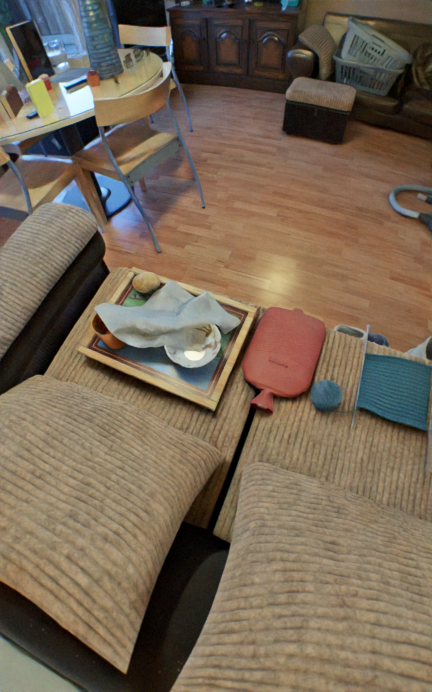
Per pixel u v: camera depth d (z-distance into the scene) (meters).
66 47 4.183
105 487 0.433
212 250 1.627
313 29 1.932
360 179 1.916
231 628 0.296
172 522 0.464
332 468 0.699
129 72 1.208
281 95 2.613
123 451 0.522
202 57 2.542
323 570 0.365
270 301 1.460
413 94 2.072
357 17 2.038
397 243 1.626
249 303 0.925
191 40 2.415
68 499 0.384
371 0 1.999
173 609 0.411
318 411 0.764
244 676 0.245
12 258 0.762
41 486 0.390
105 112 1.002
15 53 1.202
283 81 2.529
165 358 0.799
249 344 0.854
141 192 1.901
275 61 2.376
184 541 0.679
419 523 0.530
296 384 0.756
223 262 1.584
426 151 2.131
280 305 1.448
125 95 1.058
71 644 0.337
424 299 1.443
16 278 0.733
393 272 1.527
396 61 1.823
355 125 2.308
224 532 0.660
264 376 0.774
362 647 0.276
